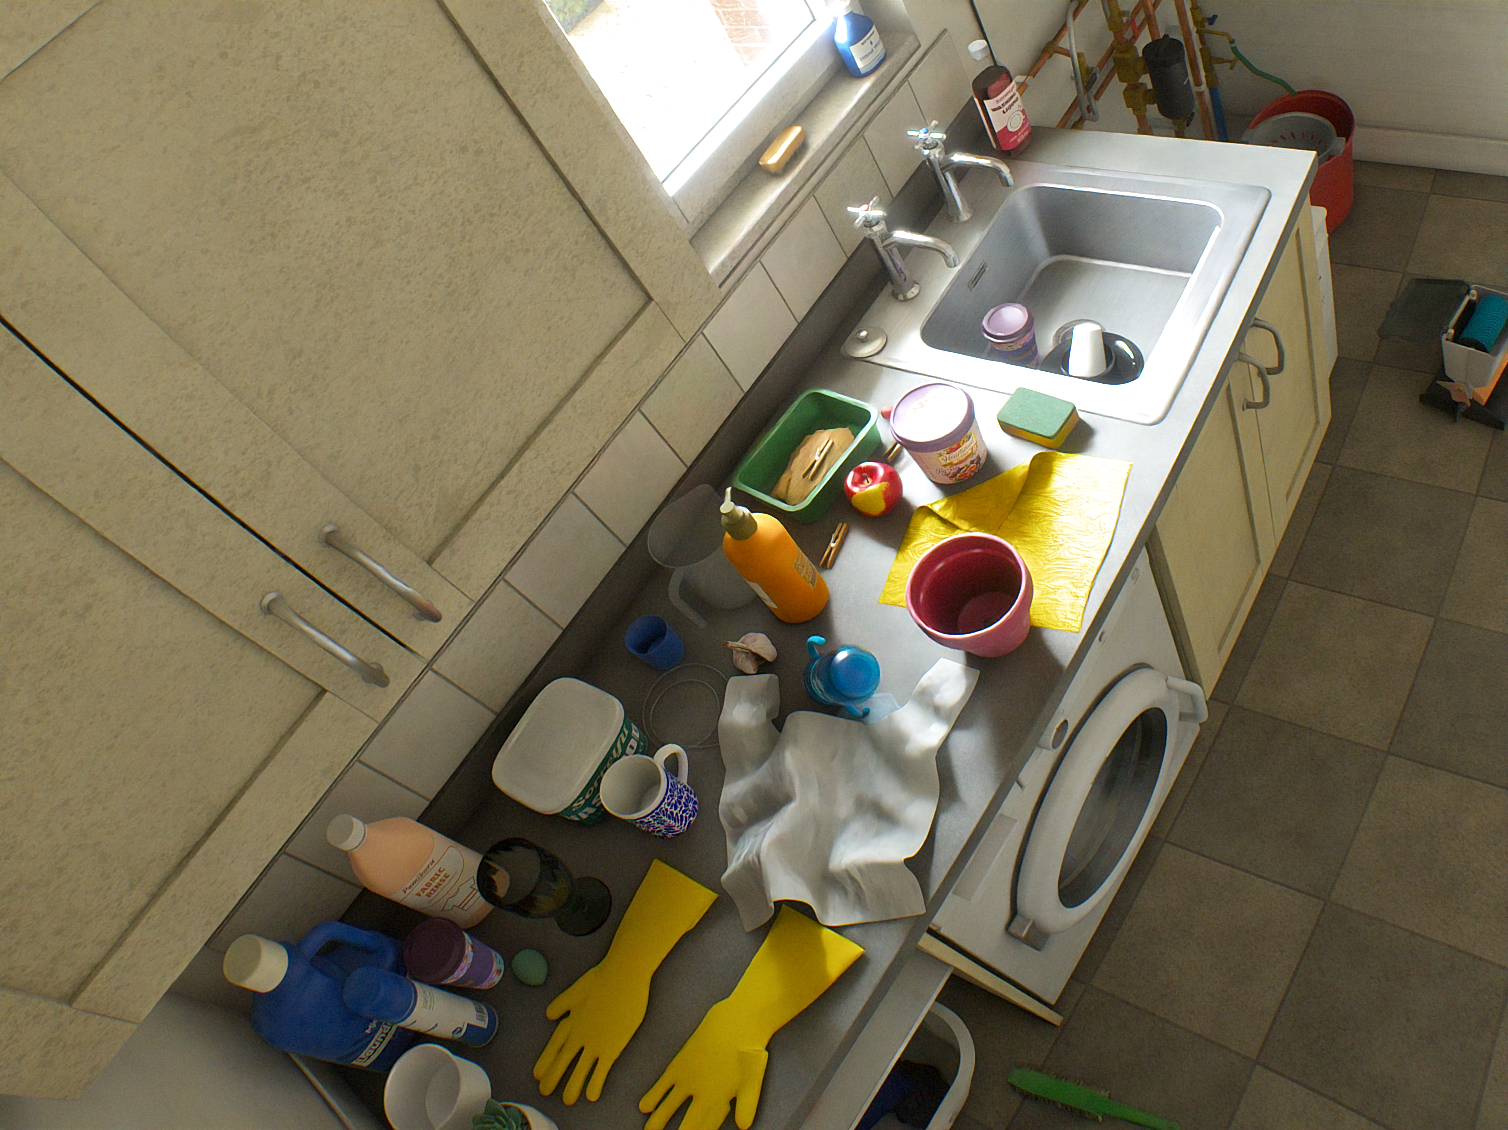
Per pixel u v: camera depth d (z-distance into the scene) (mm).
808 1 1810
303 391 827
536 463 1009
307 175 803
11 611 666
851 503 1500
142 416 721
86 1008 719
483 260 940
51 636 690
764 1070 1007
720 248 1640
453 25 878
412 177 874
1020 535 1411
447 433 938
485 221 935
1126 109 2577
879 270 1887
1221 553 1755
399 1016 1027
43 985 700
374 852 1134
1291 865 1718
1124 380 1693
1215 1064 1528
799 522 1563
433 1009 1064
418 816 1323
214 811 800
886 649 1361
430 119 877
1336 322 2531
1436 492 2119
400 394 896
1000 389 1598
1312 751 1852
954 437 1437
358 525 872
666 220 1085
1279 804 1806
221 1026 1079
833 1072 1019
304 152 798
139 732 747
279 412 814
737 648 1384
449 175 900
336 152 818
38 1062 696
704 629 1485
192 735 781
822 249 1772
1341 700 1899
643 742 1365
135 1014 750
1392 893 1615
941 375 1661
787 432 1644
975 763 1205
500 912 1260
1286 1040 1515
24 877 684
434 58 870
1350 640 1977
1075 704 1409
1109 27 2279
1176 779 1918
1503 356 2133
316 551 845
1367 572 2062
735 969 1114
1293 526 2204
